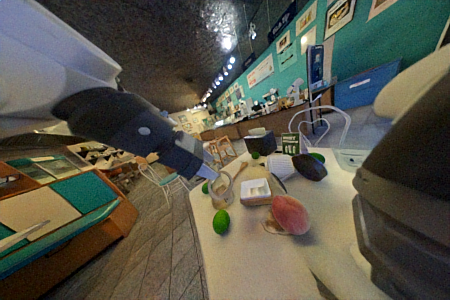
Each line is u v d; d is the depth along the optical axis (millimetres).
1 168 2135
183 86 4458
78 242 1379
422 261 125
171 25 2161
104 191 1675
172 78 3653
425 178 90
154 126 150
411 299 133
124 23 1983
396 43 2701
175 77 3648
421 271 130
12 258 1337
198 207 451
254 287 218
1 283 1242
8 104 116
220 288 234
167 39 2366
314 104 2497
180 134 191
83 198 1600
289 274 216
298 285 206
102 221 1412
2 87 88
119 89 3449
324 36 3199
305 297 197
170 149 163
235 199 412
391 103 117
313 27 3281
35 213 1480
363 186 139
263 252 249
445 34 2105
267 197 327
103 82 141
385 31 2725
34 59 111
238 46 3397
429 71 105
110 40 2160
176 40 2443
